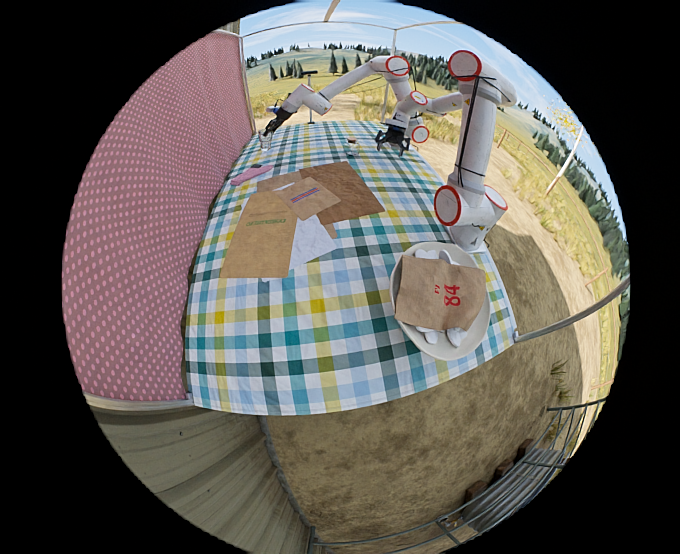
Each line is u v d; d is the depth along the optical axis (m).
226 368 0.376
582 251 2.251
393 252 0.539
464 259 0.417
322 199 0.619
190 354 0.374
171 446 0.184
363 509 0.572
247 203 0.612
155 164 0.216
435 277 0.351
